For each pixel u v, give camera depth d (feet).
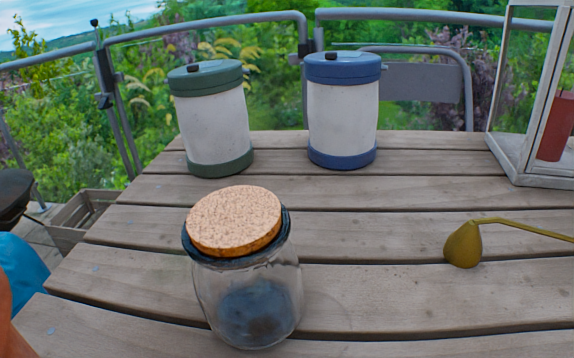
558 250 0.711
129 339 0.597
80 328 0.613
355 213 0.956
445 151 1.274
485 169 1.121
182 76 0.986
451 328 0.577
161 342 0.596
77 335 0.595
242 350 0.582
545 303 0.578
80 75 13.951
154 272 0.782
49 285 0.728
